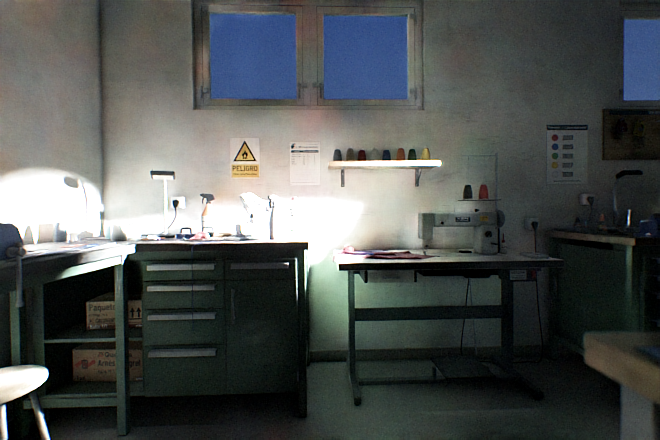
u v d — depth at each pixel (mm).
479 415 1663
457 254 1986
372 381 1866
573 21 2302
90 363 1735
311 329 2270
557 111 2309
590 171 2325
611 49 2316
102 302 1737
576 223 2090
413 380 1875
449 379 1883
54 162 1793
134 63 2197
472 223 1948
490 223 1952
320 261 2265
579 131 2315
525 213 2312
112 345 1784
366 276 1704
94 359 1734
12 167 1546
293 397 1840
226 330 1615
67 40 1895
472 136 2289
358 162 2095
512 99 2295
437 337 2304
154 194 2216
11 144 1542
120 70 2194
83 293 1871
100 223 2166
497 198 2225
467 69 2280
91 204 2082
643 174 2339
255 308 1619
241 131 2230
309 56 2298
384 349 2285
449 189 2290
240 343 1619
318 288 2267
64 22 1874
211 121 2222
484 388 1915
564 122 2312
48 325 1627
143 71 2200
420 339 2300
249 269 1613
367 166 2132
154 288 1564
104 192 2203
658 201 2347
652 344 396
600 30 2310
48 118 1755
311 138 2248
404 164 2106
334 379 2034
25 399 1527
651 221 1686
